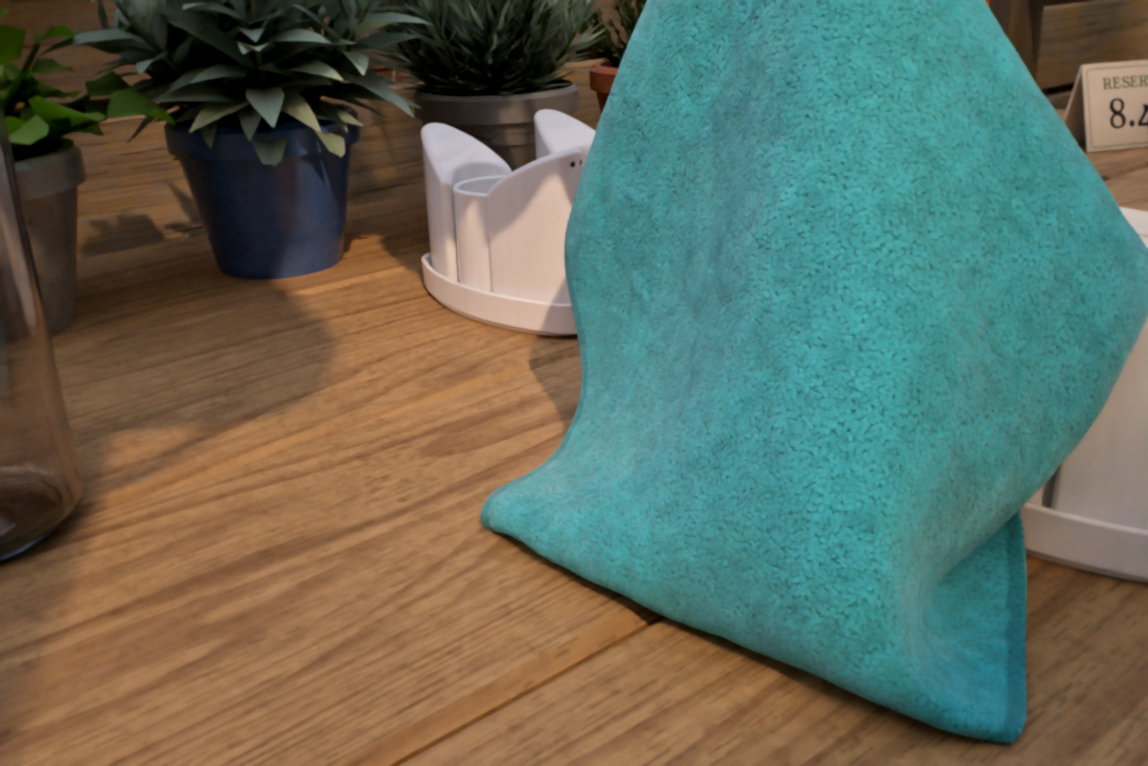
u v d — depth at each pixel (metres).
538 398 0.443
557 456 0.359
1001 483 0.272
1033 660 0.276
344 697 0.270
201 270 0.636
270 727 0.261
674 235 0.325
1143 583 0.307
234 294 0.590
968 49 0.267
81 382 0.475
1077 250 0.272
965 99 0.265
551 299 0.507
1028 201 0.268
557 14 0.645
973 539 0.279
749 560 0.260
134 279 0.623
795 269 0.261
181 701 0.271
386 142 0.925
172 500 0.370
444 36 0.660
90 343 0.526
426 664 0.282
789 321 0.260
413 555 0.332
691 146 0.314
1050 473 0.284
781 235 0.266
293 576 0.323
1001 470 0.270
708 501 0.270
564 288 0.503
